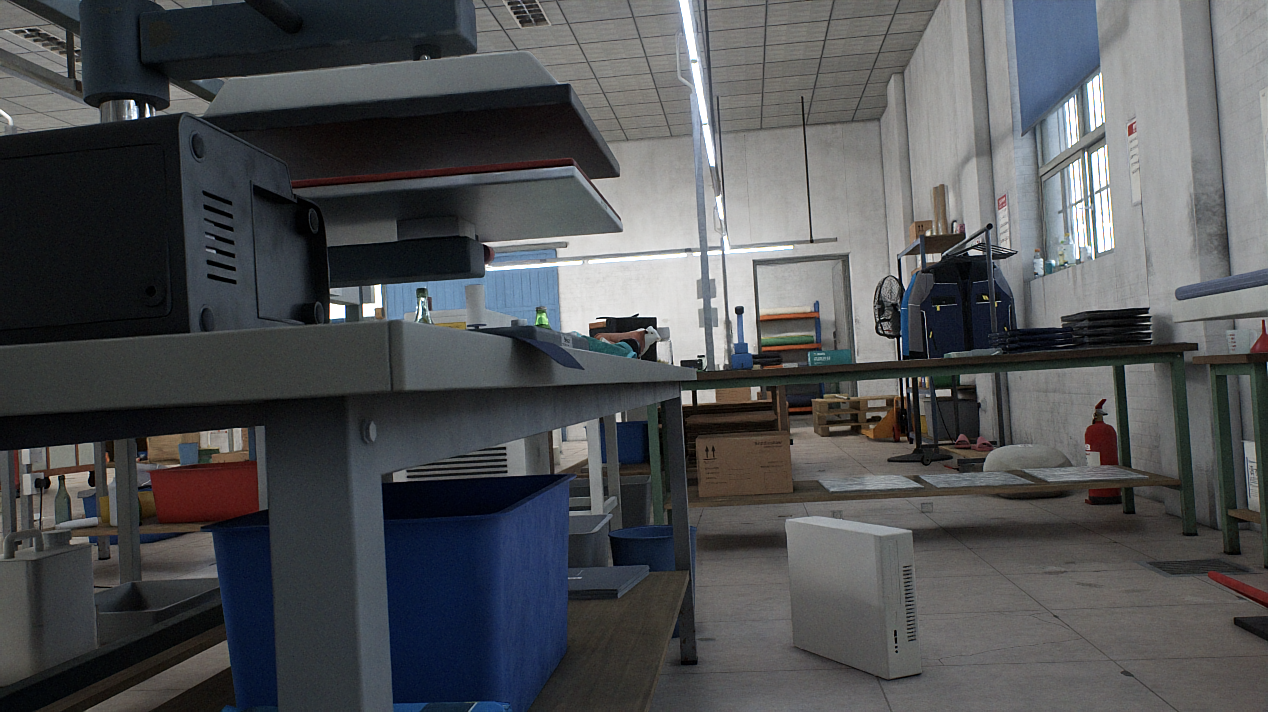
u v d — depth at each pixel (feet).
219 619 6.828
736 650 9.326
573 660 6.200
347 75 3.395
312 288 2.912
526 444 15.124
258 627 4.707
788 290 64.025
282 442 1.579
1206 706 7.122
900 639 8.188
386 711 1.649
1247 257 13.583
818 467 27.056
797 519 9.325
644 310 47.764
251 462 17.012
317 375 1.439
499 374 1.966
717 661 9.000
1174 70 14.495
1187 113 14.186
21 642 6.629
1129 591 10.727
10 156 2.217
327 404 1.573
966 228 28.466
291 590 1.572
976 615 10.093
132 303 2.178
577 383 2.851
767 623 10.277
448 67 3.360
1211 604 9.971
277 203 2.727
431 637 4.627
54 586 6.787
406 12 3.855
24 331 2.199
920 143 37.001
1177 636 8.920
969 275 24.005
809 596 9.071
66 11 5.642
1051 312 22.442
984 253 26.781
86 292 2.189
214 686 6.099
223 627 8.058
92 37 3.969
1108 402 19.217
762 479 15.020
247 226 2.465
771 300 64.119
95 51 3.964
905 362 14.044
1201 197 14.134
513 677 4.919
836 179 46.992
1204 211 14.126
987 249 21.275
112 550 18.853
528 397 2.880
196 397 1.457
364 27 3.871
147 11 4.033
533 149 3.894
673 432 9.000
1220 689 7.461
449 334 1.652
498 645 4.660
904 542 8.251
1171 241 14.959
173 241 2.175
